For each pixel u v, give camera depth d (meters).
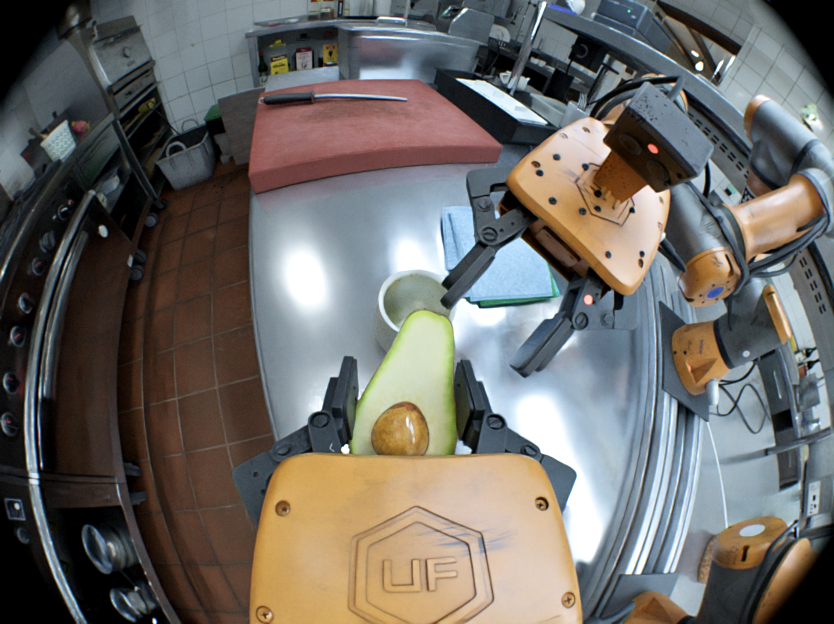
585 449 0.276
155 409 0.813
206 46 0.886
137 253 1.018
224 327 1.066
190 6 0.518
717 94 0.164
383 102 0.519
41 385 0.238
